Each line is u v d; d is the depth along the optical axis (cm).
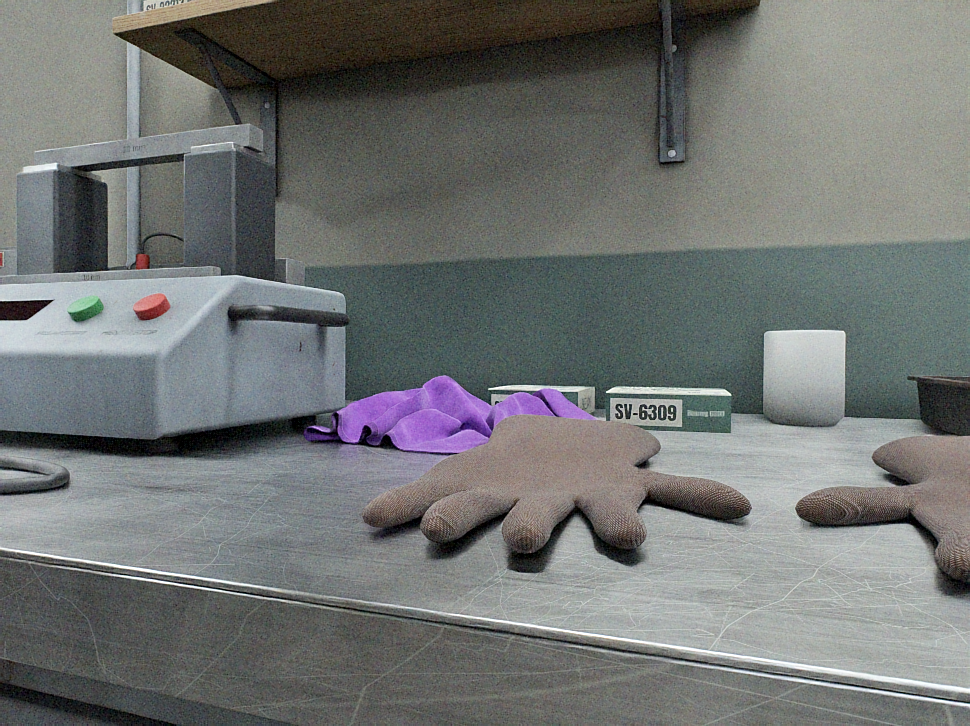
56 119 119.8
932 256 75.3
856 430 63.6
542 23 85.4
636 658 16.6
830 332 66.0
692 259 83.9
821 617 18.2
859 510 27.8
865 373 77.6
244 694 20.6
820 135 79.0
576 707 17.2
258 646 20.4
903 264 76.3
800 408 66.4
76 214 66.0
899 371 76.5
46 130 120.6
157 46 92.5
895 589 20.5
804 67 79.5
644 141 85.7
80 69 117.8
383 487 35.4
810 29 79.2
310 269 102.5
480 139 93.1
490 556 23.5
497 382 92.6
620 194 86.8
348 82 100.0
